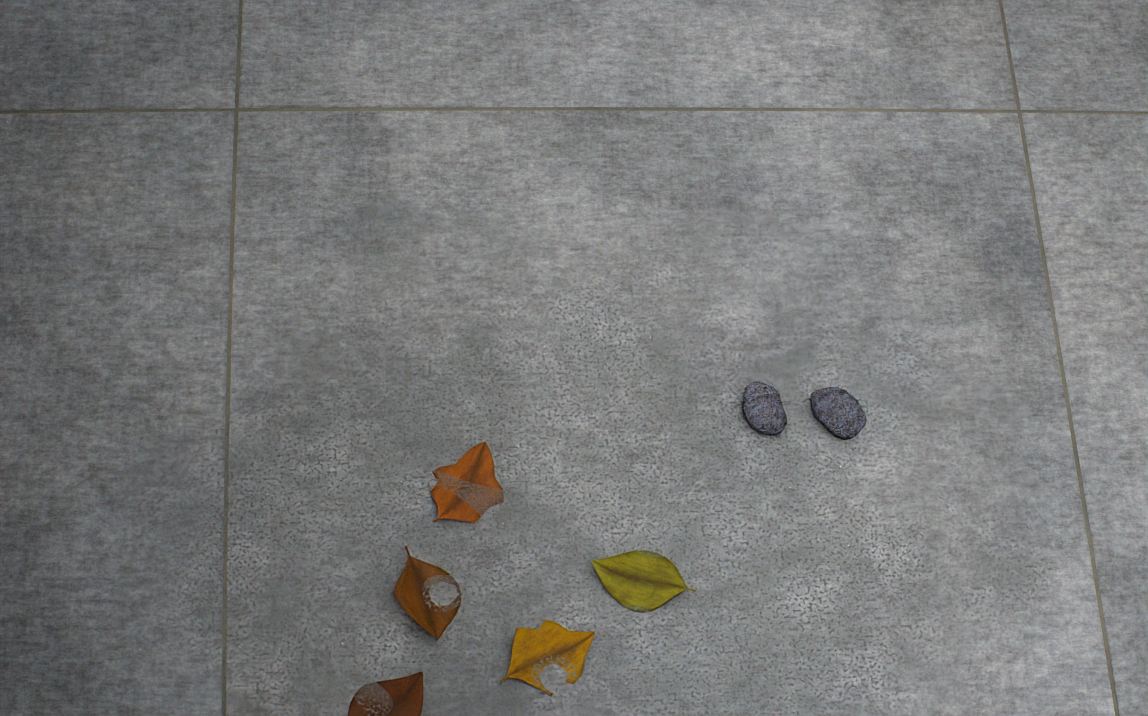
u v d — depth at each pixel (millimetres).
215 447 1903
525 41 2133
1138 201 2128
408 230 2023
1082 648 1910
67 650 1804
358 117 2073
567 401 1961
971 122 2148
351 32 2115
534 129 2088
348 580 1862
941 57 2179
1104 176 2137
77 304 1950
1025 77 2180
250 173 2032
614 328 2001
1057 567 1943
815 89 2145
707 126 2112
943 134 2138
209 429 1910
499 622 1861
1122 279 2086
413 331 1977
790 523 1933
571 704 1836
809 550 1922
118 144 2030
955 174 2118
